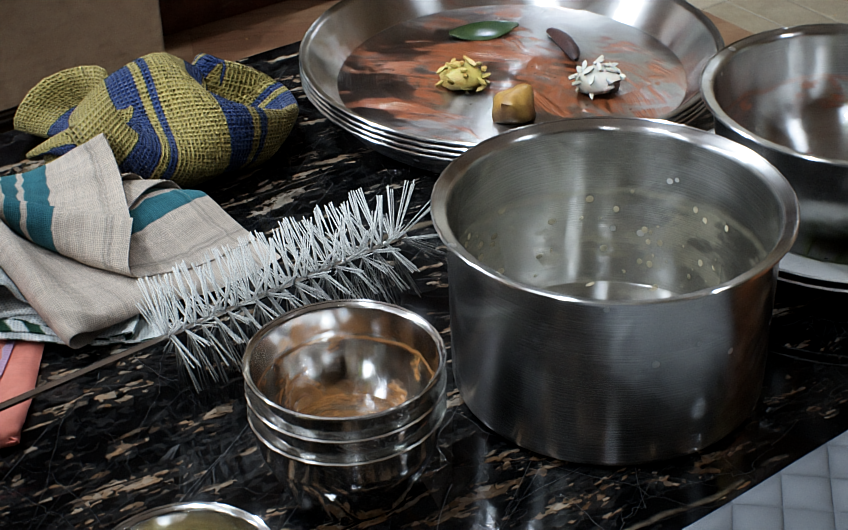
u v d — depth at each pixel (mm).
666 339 618
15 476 657
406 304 756
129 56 2880
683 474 649
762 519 613
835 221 735
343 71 937
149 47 2896
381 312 648
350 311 650
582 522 627
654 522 626
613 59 943
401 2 996
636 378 626
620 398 631
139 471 658
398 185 849
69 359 724
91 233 749
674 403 636
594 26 982
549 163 726
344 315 651
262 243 795
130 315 730
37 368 715
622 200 738
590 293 753
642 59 942
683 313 613
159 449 669
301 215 825
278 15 3287
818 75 832
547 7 1007
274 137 851
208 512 586
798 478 633
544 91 910
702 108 869
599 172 732
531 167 723
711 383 640
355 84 923
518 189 724
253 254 787
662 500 637
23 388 698
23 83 2778
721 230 718
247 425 682
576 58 940
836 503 620
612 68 900
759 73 821
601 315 610
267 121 843
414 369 645
